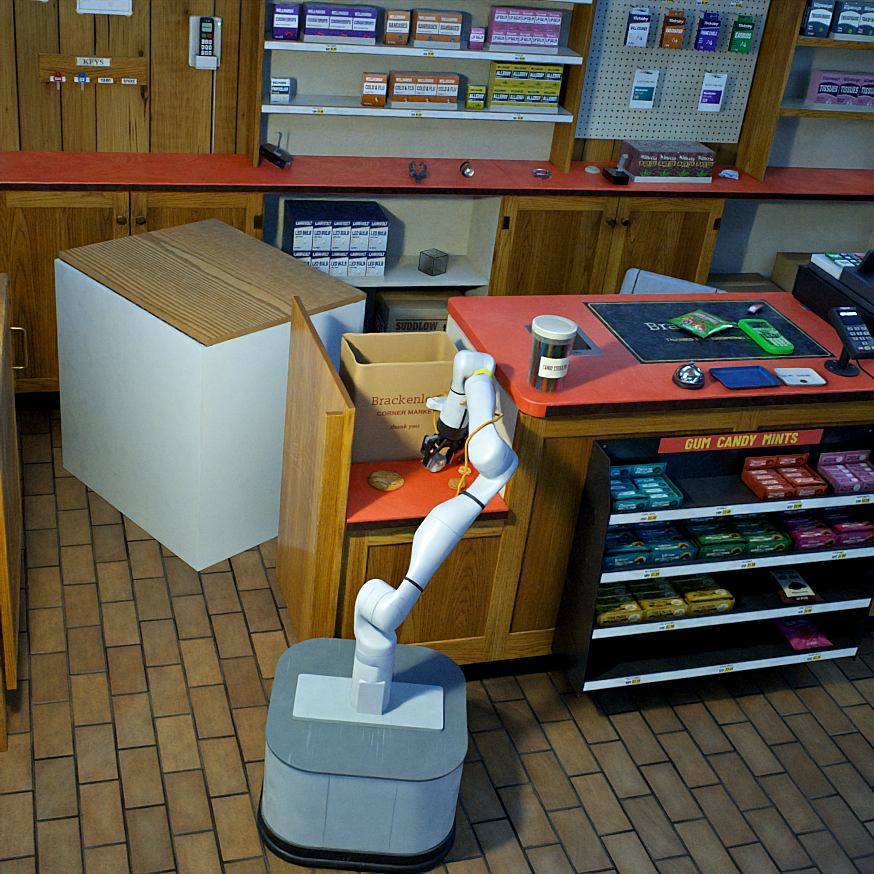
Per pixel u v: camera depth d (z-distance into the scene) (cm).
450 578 320.0
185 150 444.3
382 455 322.9
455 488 315.4
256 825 291.6
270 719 280.8
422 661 304.7
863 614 348.4
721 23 479.0
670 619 324.1
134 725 315.9
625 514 305.8
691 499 316.2
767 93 489.0
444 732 283.5
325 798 272.5
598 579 311.2
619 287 491.6
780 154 518.6
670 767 324.4
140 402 370.0
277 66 437.9
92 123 429.7
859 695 359.4
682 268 496.0
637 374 318.2
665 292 401.4
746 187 488.2
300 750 273.3
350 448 287.6
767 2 480.3
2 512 278.1
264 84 439.7
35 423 442.1
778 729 342.4
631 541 316.8
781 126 511.8
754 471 327.1
